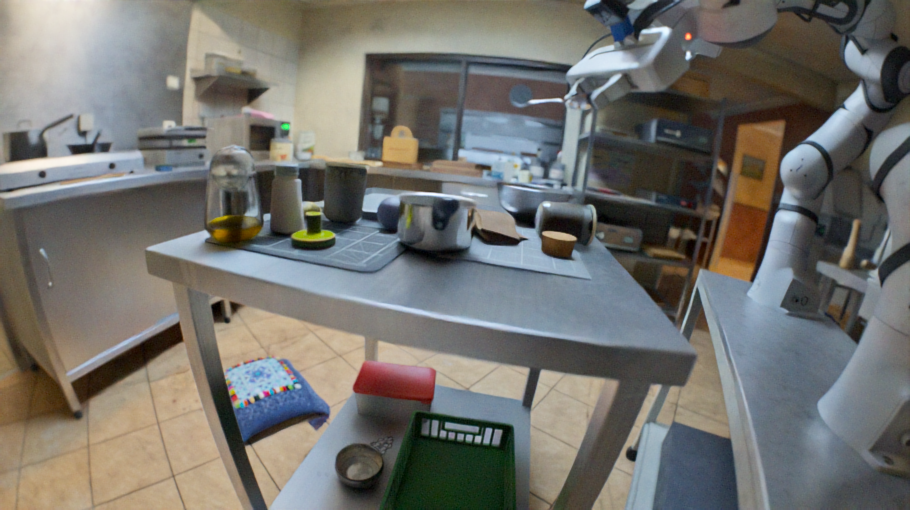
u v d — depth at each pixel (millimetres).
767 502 184
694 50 538
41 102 829
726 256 4934
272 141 2060
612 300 391
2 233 623
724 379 428
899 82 302
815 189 531
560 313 342
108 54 1106
